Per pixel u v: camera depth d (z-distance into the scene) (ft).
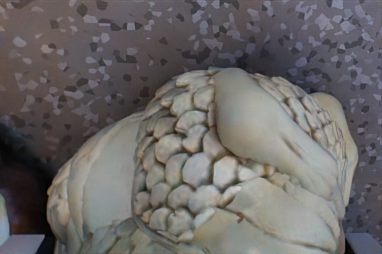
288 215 0.248
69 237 0.312
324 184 0.268
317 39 0.412
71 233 0.308
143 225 0.267
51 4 0.358
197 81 0.291
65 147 0.417
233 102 0.252
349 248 0.327
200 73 0.302
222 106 0.259
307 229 0.250
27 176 0.388
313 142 0.274
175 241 0.251
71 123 0.407
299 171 0.262
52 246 0.295
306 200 0.263
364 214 0.521
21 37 0.366
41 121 0.401
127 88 0.401
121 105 0.408
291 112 0.291
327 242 0.260
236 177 0.251
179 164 0.254
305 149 0.264
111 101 0.404
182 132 0.265
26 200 0.373
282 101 0.296
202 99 0.275
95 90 0.397
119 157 0.308
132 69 0.394
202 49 0.397
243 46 0.402
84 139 0.417
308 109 0.308
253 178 0.253
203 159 0.253
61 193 0.313
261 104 0.249
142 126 0.291
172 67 0.400
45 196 0.403
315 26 0.406
